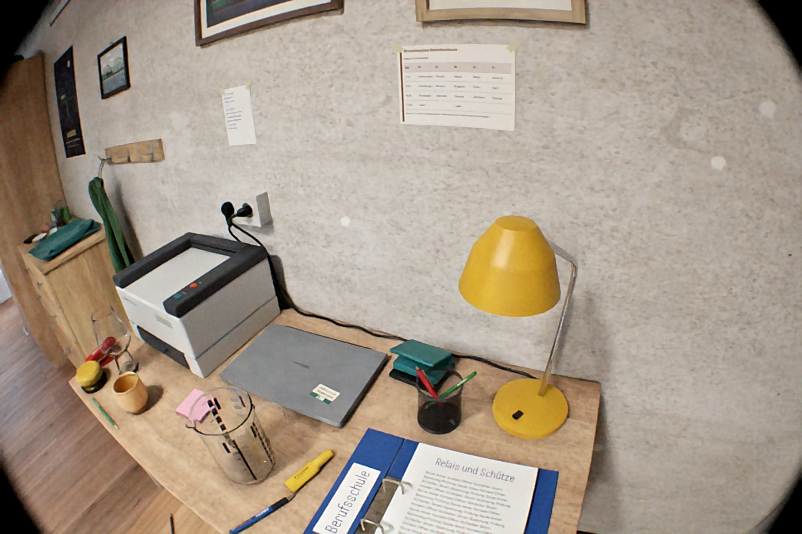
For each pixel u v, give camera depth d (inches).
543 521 19.66
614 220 23.87
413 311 35.18
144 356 34.36
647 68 18.29
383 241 33.07
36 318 63.78
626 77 19.24
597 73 20.00
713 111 17.28
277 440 26.45
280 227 37.69
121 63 37.75
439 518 20.26
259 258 36.62
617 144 21.53
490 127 24.81
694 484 29.71
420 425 27.43
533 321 30.28
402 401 29.92
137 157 43.63
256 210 35.81
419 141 27.56
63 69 46.89
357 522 20.61
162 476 22.35
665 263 23.29
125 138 44.40
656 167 20.91
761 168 16.93
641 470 32.09
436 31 23.03
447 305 33.25
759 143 16.34
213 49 31.11
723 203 19.43
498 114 24.14
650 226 22.79
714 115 17.36
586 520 39.31
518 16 19.80
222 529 19.41
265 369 32.24
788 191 16.29
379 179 30.47
